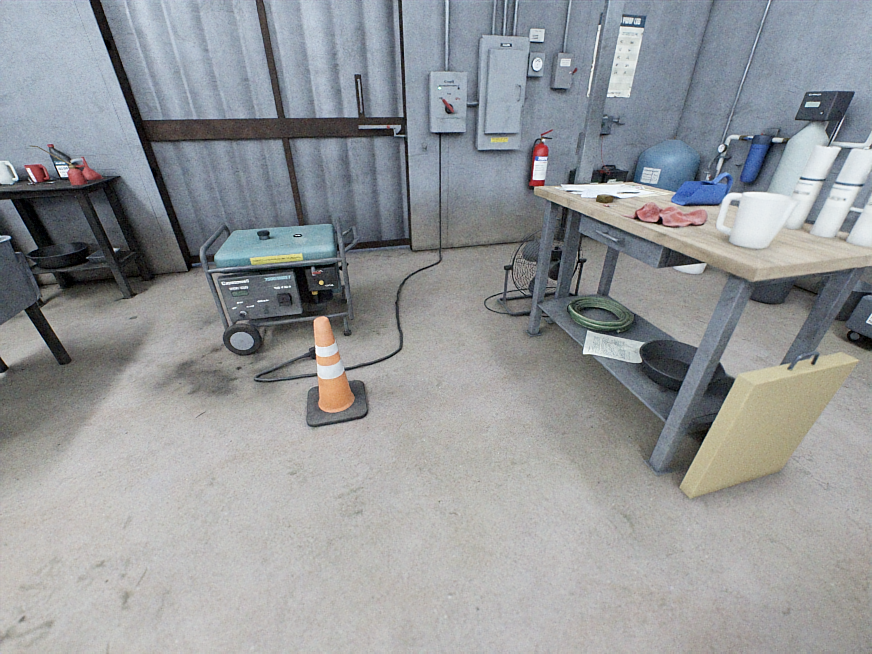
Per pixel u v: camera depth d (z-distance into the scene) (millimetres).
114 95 2502
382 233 3656
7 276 1681
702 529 1214
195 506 1288
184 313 2534
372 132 3145
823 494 1321
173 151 2894
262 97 2861
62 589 1057
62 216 2759
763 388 1063
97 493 1330
